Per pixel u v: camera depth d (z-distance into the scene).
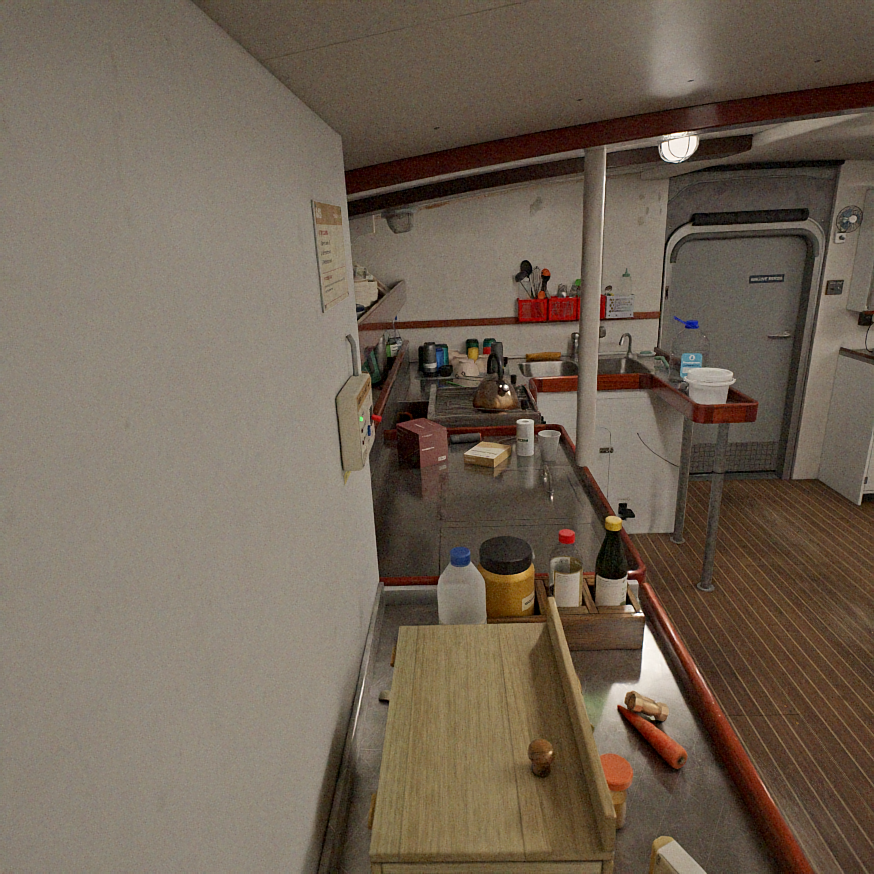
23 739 0.253
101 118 0.326
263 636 0.559
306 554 0.723
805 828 1.767
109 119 0.333
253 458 0.548
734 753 0.880
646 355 3.775
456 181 2.299
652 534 3.495
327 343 0.884
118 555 0.327
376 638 1.184
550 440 2.100
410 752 0.729
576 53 0.807
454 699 0.809
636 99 1.237
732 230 3.646
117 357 0.333
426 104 0.945
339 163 1.032
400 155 1.425
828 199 3.602
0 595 0.243
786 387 4.048
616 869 0.766
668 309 3.804
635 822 0.825
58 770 0.274
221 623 0.463
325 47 0.604
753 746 2.052
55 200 0.285
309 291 0.784
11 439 0.252
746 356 3.988
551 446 2.110
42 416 0.271
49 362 0.277
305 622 0.708
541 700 0.800
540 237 3.680
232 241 0.514
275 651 0.592
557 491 1.885
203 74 0.465
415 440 2.110
